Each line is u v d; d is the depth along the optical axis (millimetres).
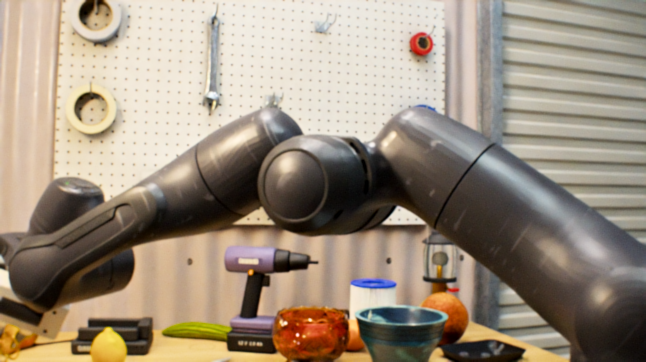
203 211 715
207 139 721
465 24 1753
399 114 632
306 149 596
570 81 1796
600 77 1846
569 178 1788
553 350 1777
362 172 601
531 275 539
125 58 1425
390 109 1631
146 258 1458
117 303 1438
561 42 1789
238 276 1526
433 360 1243
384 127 634
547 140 1778
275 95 1536
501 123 1693
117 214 706
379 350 1104
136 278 1455
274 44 1537
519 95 1751
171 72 1458
